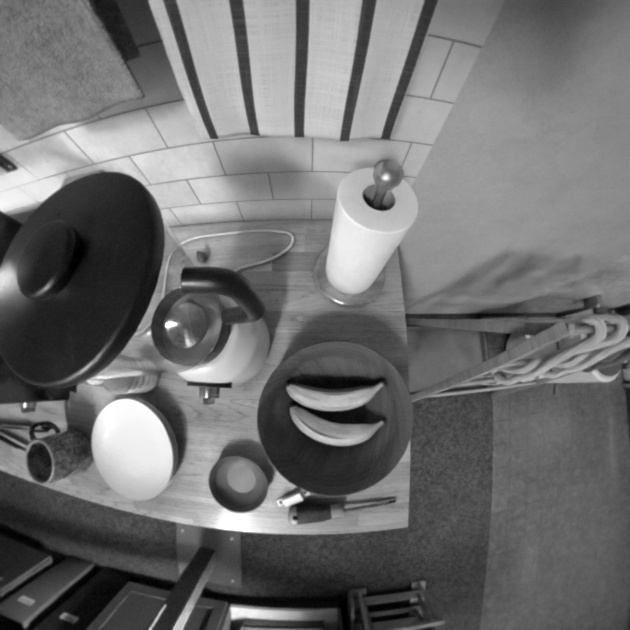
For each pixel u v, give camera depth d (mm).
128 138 291
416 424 1281
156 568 1041
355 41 138
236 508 376
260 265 510
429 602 870
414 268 793
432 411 1296
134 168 351
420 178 399
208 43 138
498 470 1193
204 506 395
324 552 1102
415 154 347
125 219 122
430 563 1065
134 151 317
